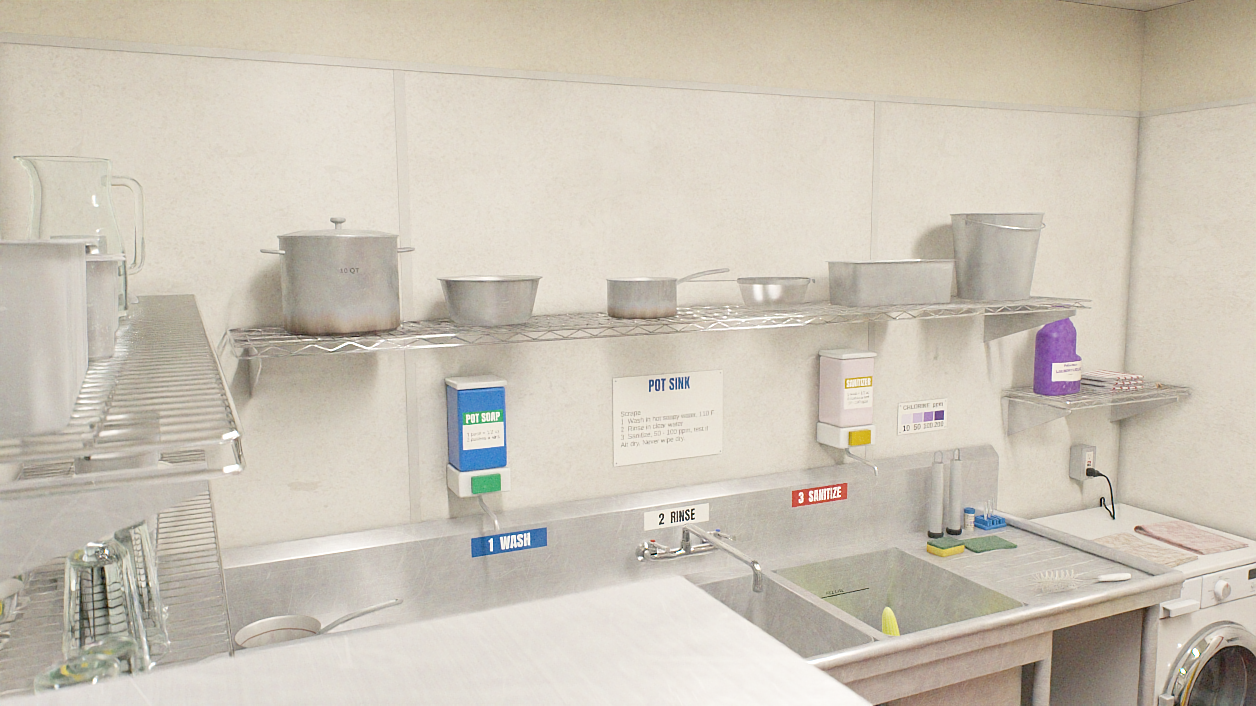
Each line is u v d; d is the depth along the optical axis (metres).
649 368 2.546
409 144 2.208
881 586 2.822
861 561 2.778
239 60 2.036
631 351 2.517
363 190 2.176
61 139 1.915
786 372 2.739
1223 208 3.006
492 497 2.395
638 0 2.423
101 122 1.941
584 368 2.464
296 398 2.165
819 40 2.670
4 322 0.567
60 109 1.908
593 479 2.511
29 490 0.543
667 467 2.604
